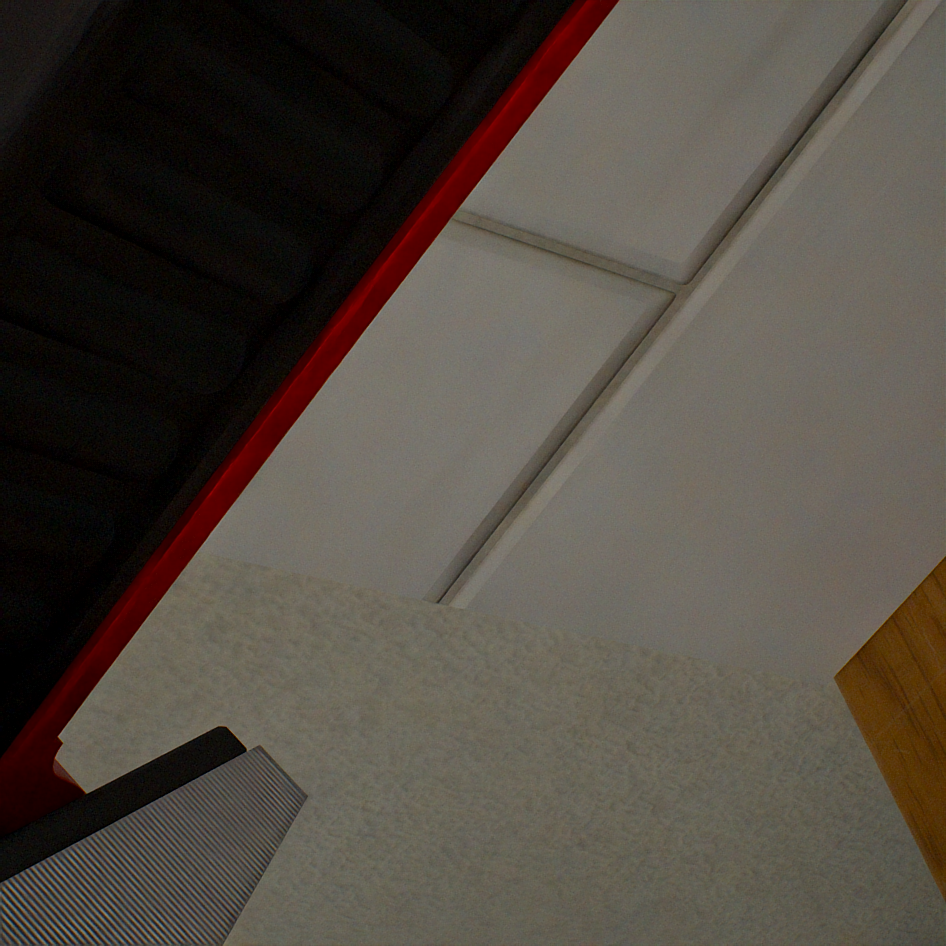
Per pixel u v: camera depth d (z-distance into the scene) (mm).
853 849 480
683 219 320
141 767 95
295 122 82
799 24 300
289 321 91
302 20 79
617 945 481
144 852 89
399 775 412
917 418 367
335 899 436
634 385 342
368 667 387
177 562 96
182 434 92
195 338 87
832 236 331
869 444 368
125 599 95
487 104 90
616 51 294
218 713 385
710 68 301
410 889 441
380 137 88
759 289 334
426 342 323
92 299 80
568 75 295
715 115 307
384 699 395
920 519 386
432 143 90
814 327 344
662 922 479
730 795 450
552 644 397
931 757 389
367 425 332
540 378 335
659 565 375
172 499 92
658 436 352
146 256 82
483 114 91
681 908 477
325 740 398
